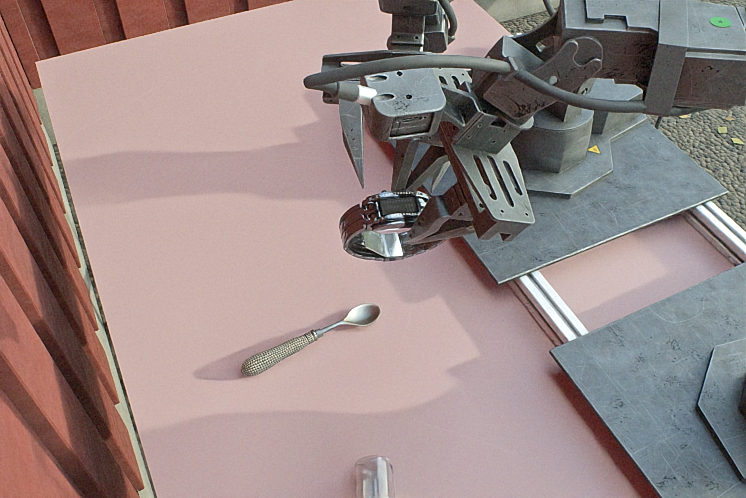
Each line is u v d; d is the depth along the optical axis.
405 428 0.752
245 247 0.921
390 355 0.813
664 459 0.691
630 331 0.794
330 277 0.889
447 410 0.766
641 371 0.759
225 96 1.138
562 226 0.902
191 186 0.997
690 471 0.683
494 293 0.874
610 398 0.737
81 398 1.019
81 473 0.796
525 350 0.819
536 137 0.917
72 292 1.282
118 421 1.264
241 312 0.851
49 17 1.971
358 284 0.882
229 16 1.302
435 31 0.625
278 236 0.935
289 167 1.025
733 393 0.731
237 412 0.762
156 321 0.841
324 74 0.400
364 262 0.906
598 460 0.729
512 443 0.741
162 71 1.184
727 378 0.743
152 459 0.725
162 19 2.131
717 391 0.732
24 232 1.013
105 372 1.344
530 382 0.791
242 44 1.240
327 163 1.032
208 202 0.976
